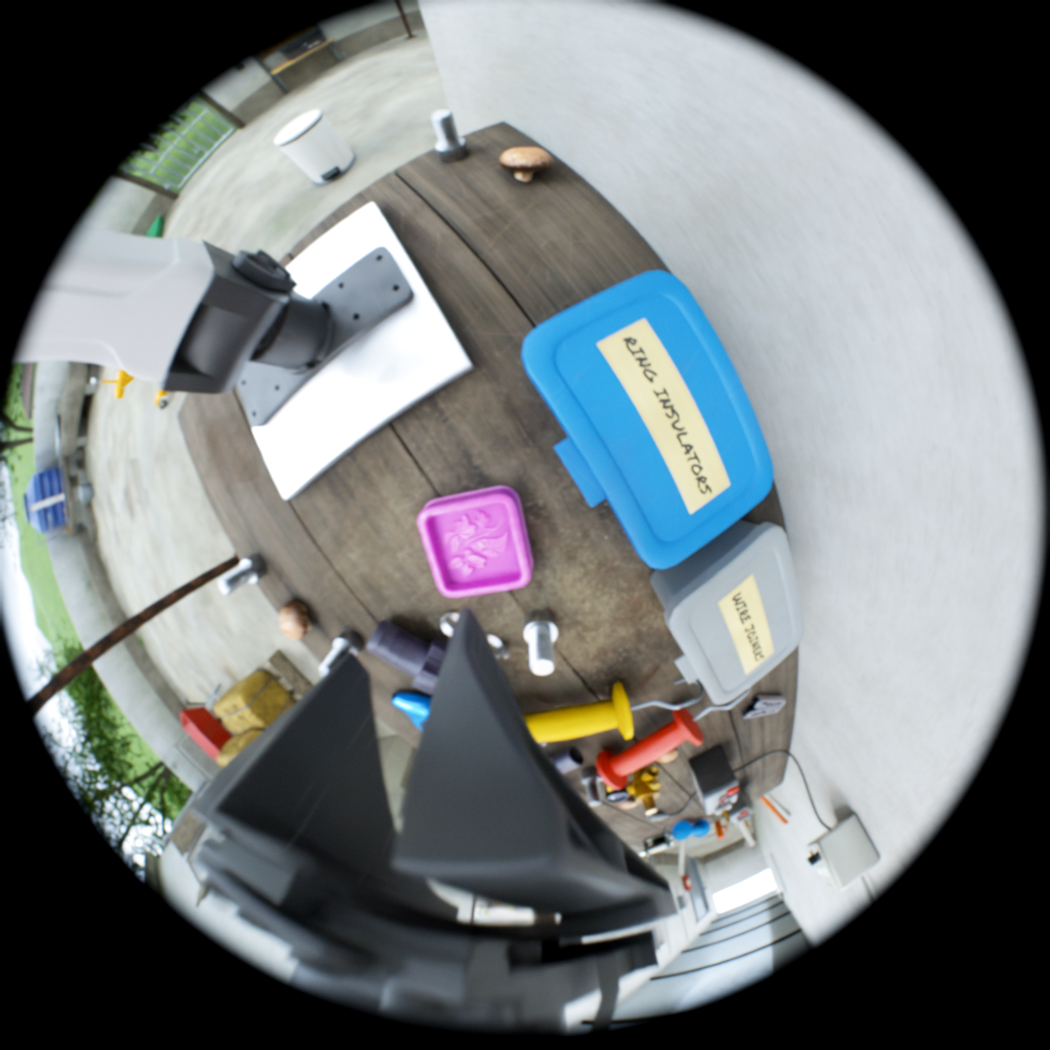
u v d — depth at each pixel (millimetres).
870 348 71
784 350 143
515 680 301
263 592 287
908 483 78
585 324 148
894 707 87
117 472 1124
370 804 58
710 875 3109
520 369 224
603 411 162
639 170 119
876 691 122
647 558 181
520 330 216
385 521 258
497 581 251
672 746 273
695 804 444
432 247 194
